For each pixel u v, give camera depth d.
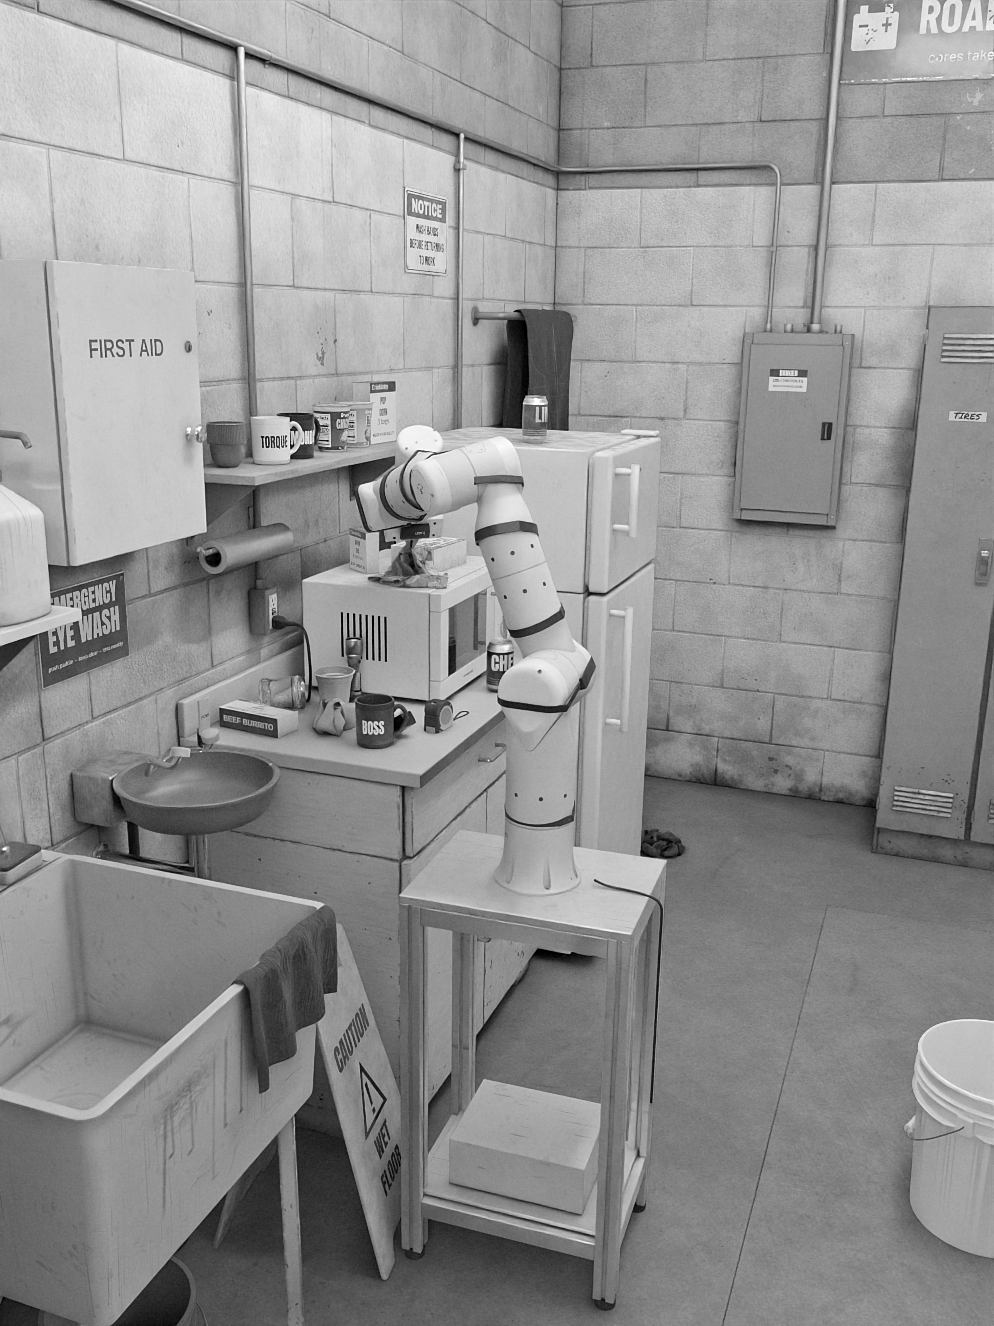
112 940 2.099
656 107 4.314
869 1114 2.835
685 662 4.774
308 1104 2.725
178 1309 2.056
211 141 2.478
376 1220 2.321
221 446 2.497
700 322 4.440
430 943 2.634
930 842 4.173
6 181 1.972
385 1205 2.370
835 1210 2.524
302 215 2.839
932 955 3.561
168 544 2.487
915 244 4.131
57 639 2.198
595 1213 2.292
